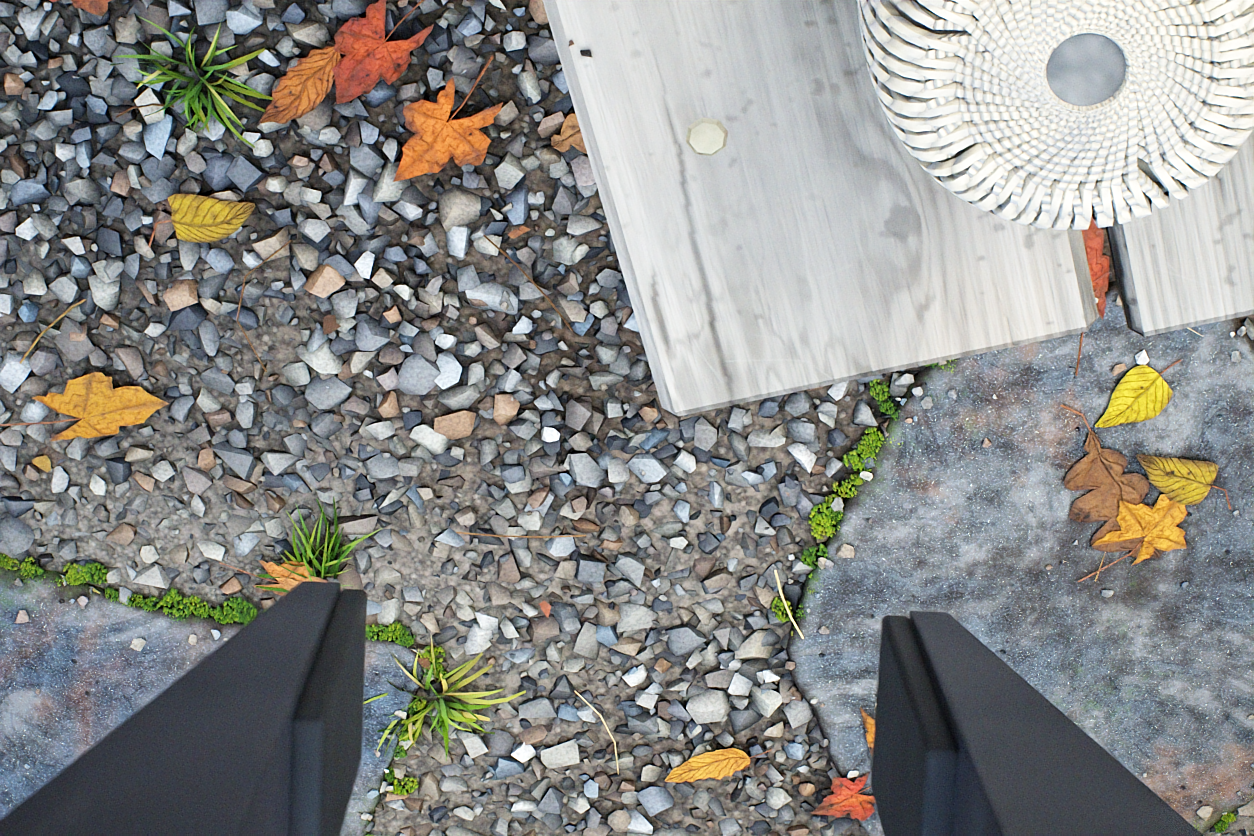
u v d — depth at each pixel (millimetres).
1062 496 1608
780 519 1626
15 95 1507
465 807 1740
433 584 1658
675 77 590
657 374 628
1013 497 1609
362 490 1622
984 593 1643
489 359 1583
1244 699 1676
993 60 509
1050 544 1624
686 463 1606
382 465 1614
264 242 1540
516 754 1713
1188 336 1554
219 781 163
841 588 1643
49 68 1500
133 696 1694
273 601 1665
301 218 1537
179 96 1495
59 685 1691
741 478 1614
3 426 1610
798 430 1595
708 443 1599
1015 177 520
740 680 1687
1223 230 605
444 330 1574
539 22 1474
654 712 1700
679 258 611
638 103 593
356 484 1625
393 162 1519
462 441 1609
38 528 1644
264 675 185
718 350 622
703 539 1636
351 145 1515
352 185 1524
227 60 1488
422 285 1560
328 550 1639
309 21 1481
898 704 198
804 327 619
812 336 620
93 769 164
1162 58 507
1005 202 526
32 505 1633
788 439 1604
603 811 1742
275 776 172
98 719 1703
